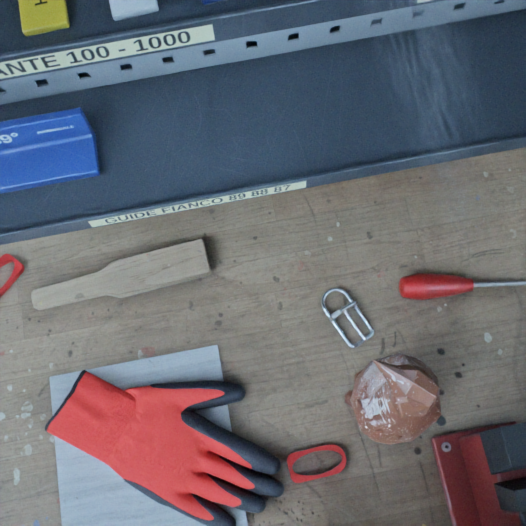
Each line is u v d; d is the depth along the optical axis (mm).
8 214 567
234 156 576
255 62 605
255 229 768
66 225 558
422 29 609
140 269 735
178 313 740
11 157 572
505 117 578
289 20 360
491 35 604
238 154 577
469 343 717
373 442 689
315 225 767
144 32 348
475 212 764
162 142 583
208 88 599
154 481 656
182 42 361
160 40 356
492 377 705
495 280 738
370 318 730
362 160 570
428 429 691
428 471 678
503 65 594
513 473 571
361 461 683
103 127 590
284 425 698
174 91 599
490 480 591
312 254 756
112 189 571
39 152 572
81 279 734
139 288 728
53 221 564
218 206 779
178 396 685
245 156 576
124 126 590
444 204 769
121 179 574
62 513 677
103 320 741
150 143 583
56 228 560
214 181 569
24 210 568
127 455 665
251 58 607
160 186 570
